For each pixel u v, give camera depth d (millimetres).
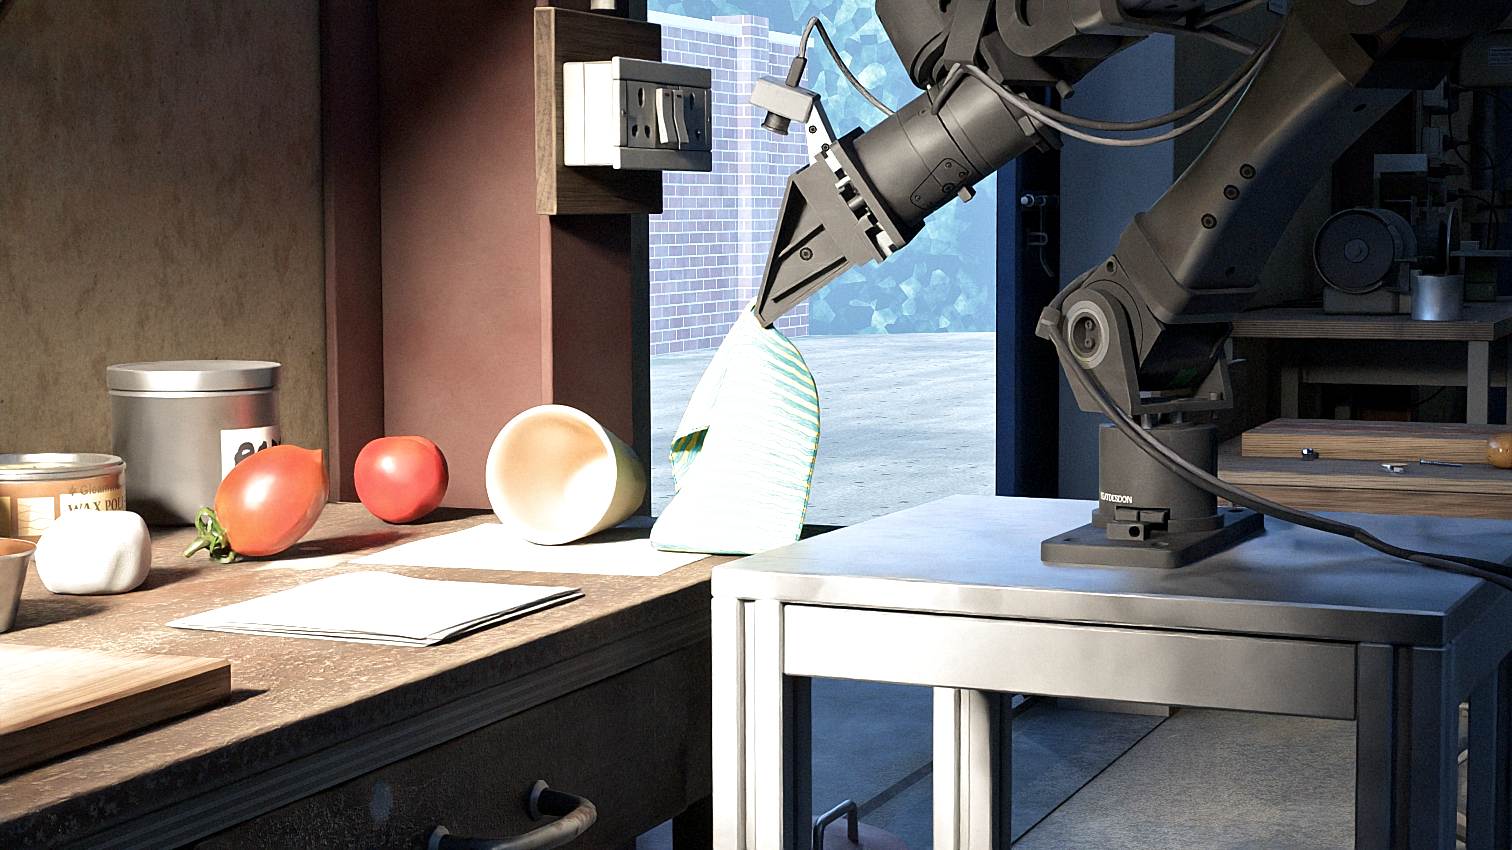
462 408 2091
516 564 1435
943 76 1483
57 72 1731
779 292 1501
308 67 2022
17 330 1700
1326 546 1353
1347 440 4206
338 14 2039
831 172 1465
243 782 980
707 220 18154
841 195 1446
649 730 1368
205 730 981
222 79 1912
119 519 1339
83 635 1203
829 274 1500
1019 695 5167
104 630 1217
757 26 18636
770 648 1276
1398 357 5685
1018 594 1217
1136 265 1331
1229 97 1327
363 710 1053
